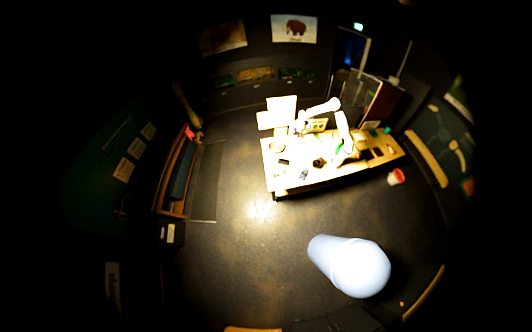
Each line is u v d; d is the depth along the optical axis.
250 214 1.488
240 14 1.129
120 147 0.761
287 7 1.007
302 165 1.057
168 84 1.577
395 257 0.523
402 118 1.380
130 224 0.693
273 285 0.837
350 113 1.103
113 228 0.422
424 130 0.876
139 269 0.475
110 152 0.596
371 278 0.199
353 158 1.001
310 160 1.077
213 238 1.296
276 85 2.878
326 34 1.472
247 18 1.235
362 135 1.220
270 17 1.242
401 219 0.821
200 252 1.155
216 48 1.745
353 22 0.943
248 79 2.920
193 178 2.000
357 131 1.261
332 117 1.166
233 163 2.092
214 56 1.913
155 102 1.423
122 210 0.644
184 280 0.826
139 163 1.098
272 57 2.150
